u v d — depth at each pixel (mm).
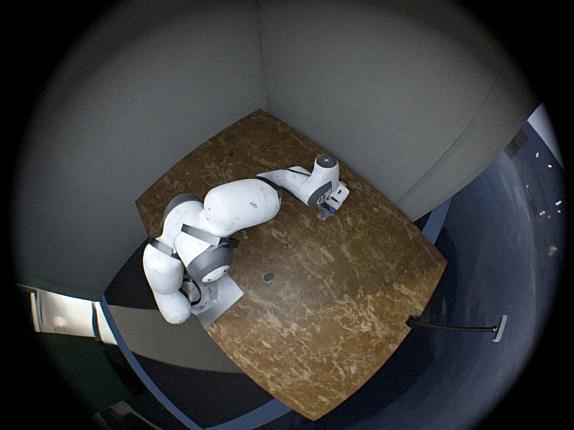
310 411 563
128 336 1291
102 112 566
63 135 317
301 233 936
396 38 448
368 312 777
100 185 906
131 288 1540
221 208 309
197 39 707
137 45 392
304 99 1351
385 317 761
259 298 814
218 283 824
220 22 674
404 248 896
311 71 1058
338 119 1264
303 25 718
